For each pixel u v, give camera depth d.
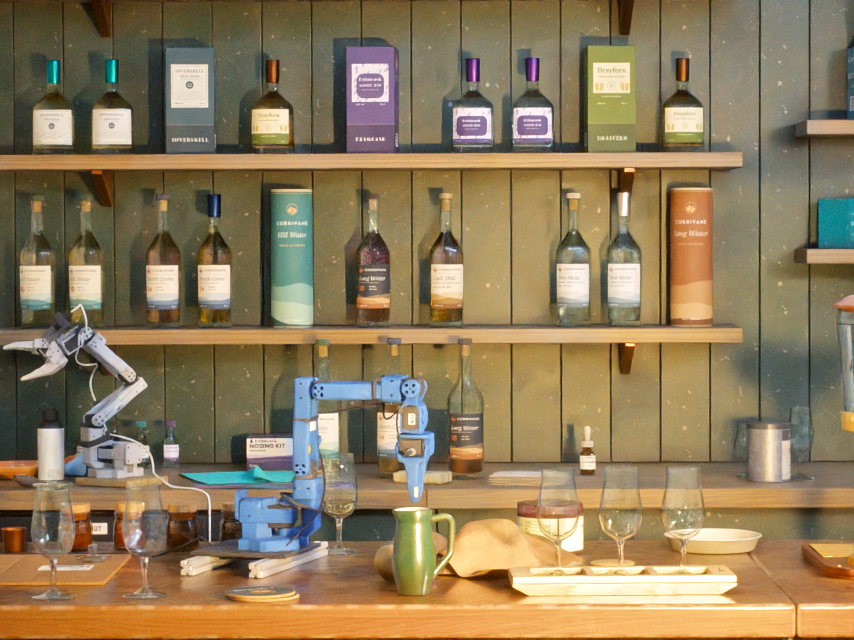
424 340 5.328
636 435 5.543
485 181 5.529
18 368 5.549
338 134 5.529
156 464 5.532
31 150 5.535
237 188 5.534
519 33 5.519
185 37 5.525
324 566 3.592
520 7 5.518
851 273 5.529
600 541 3.873
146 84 5.529
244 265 5.539
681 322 5.395
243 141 5.531
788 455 5.101
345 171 5.531
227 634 3.220
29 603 3.240
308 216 5.407
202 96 5.376
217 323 5.543
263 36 5.524
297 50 5.524
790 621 3.214
